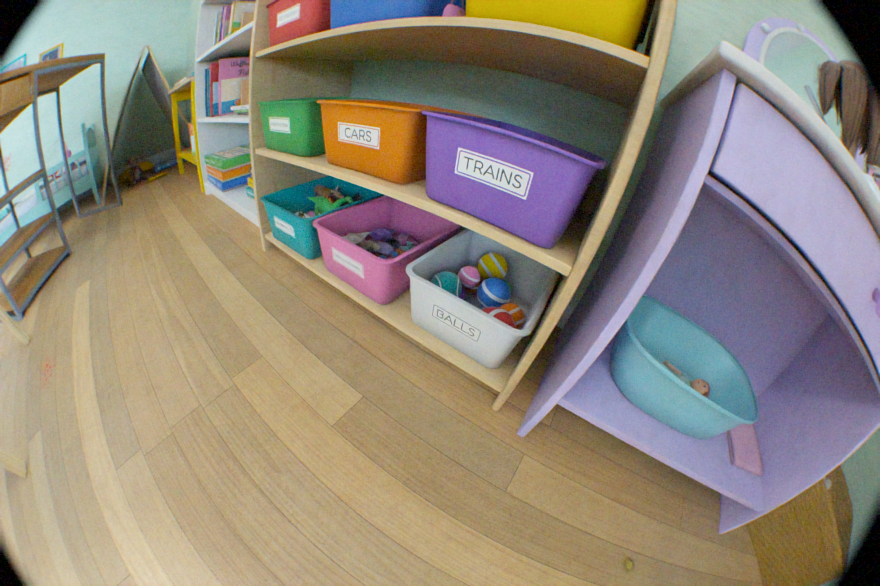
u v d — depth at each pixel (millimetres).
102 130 930
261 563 235
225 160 847
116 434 271
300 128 458
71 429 209
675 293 470
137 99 1086
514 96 508
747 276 337
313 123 461
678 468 301
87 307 432
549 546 315
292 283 686
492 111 555
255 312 589
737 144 117
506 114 542
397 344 598
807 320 233
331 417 446
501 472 416
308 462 377
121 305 486
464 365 508
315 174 786
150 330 467
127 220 822
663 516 332
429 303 498
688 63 248
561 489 395
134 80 940
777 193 105
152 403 352
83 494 145
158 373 401
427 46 365
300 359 522
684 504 343
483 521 349
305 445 398
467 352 513
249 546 249
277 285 671
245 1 468
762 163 105
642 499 368
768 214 121
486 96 541
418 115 342
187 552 197
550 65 304
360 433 435
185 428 348
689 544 266
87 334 378
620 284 306
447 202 375
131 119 1148
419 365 566
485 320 440
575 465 432
